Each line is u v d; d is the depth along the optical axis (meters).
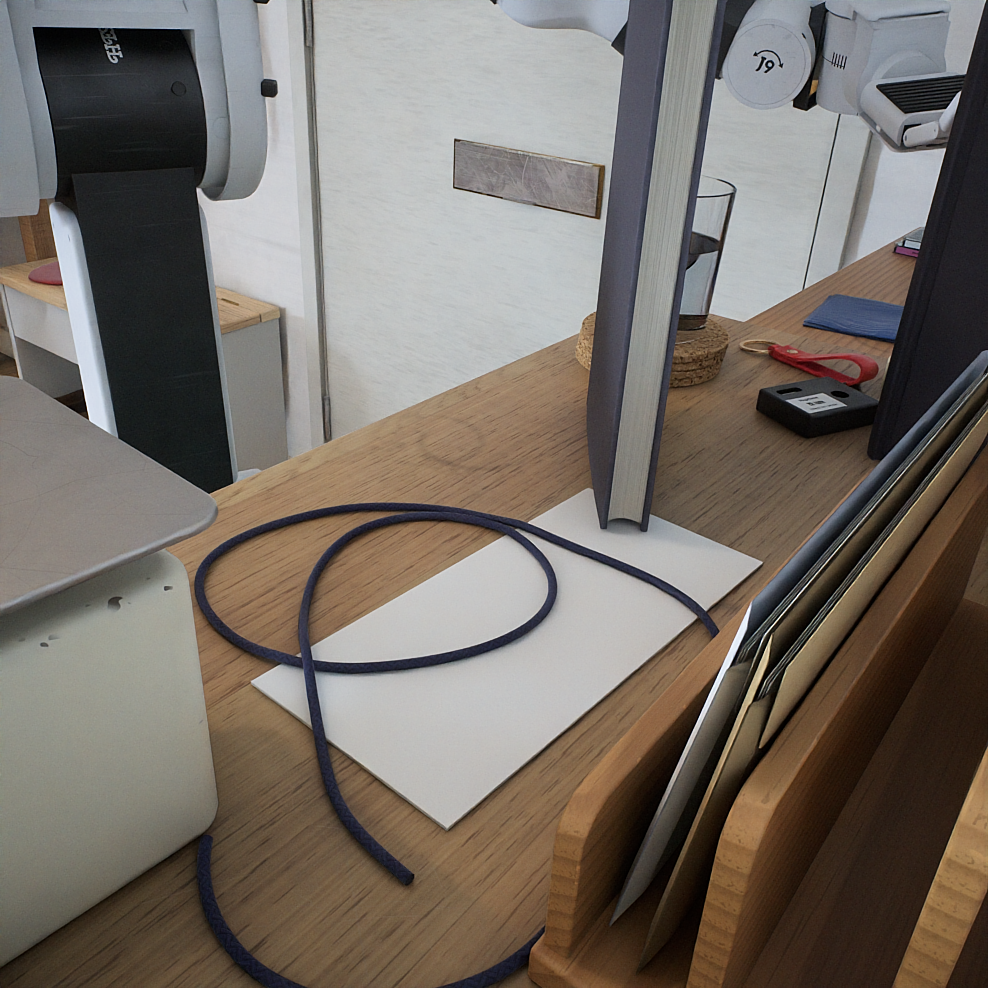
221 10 0.743
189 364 0.860
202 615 0.386
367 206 1.748
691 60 0.363
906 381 0.514
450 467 0.508
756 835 0.195
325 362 1.982
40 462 0.255
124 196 0.780
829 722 0.218
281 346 2.053
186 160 0.792
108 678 0.239
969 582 0.433
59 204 0.815
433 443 0.533
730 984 0.224
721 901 0.205
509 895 0.277
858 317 0.818
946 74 0.756
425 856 0.288
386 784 0.310
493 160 1.533
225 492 0.474
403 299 1.777
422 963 0.257
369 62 1.625
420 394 1.841
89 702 0.238
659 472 0.514
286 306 1.994
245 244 2.003
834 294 0.889
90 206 0.770
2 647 0.218
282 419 2.101
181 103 0.764
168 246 0.813
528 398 0.594
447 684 0.353
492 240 1.600
